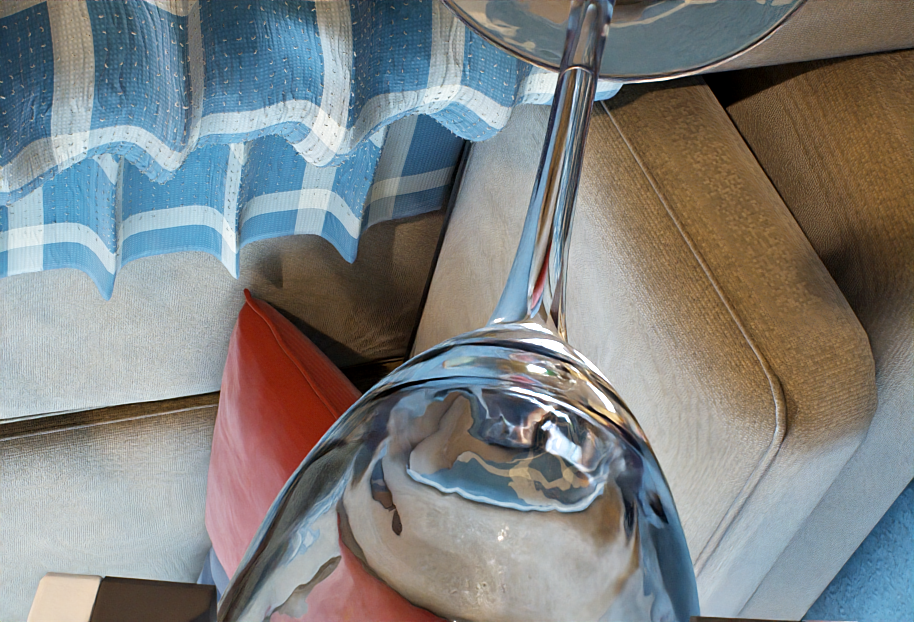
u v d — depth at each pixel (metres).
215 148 1.398
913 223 1.214
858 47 1.234
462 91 1.139
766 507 1.249
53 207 1.411
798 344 1.174
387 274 1.659
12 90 1.023
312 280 1.635
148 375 1.695
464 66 1.121
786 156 1.321
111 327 1.621
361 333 1.737
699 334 1.214
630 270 1.252
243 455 1.623
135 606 0.163
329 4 1.046
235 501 1.665
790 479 1.218
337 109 1.092
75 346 1.634
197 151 1.401
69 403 1.715
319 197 1.490
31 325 1.588
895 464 1.416
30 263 1.461
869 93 1.256
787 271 1.200
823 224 1.287
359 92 1.092
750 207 1.221
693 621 0.169
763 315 1.182
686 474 1.268
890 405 1.319
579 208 1.287
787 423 1.189
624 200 1.249
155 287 1.583
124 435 1.796
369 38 1.083
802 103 1.298
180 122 1.056
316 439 1.560
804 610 1.656
